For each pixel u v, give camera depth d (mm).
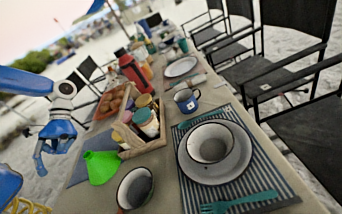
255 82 1036
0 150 3378
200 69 887
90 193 561
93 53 8639
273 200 336
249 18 1299
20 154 2803
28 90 442
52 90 487
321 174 552
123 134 516
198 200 396
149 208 435
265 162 397
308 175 922
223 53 1513
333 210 781
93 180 573
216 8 1997
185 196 416
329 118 680
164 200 435
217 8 1972
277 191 344
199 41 2013
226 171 416
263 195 345
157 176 499
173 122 657
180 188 437
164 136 585
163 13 8913
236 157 433
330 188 517
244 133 459
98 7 12029
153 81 1037
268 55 1941
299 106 787
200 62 951
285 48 1904
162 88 915
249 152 413
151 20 2866
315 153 607
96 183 571
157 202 439
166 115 712
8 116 5623
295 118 742
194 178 422
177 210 404
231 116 550
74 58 10721
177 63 1059
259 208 335
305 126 697
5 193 388
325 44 738
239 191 374
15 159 2735
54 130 457
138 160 583
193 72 895
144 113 567
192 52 1115
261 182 369
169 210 411
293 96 1360
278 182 356
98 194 543
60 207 570
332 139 619
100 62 5972
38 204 658
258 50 2115
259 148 429
